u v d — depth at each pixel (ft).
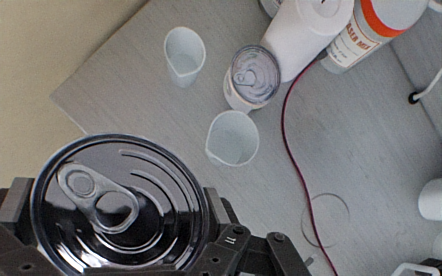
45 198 0.419
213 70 1.529
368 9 1.227
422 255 2.152
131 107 1.470
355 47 1.417
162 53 1.454
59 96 1.384
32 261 0.299
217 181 1.657
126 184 0.446
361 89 1.757
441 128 1.906
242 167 1.676
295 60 1.378
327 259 1.935
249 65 1.391
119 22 1.651
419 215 2.067
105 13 1.500
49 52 1.410
